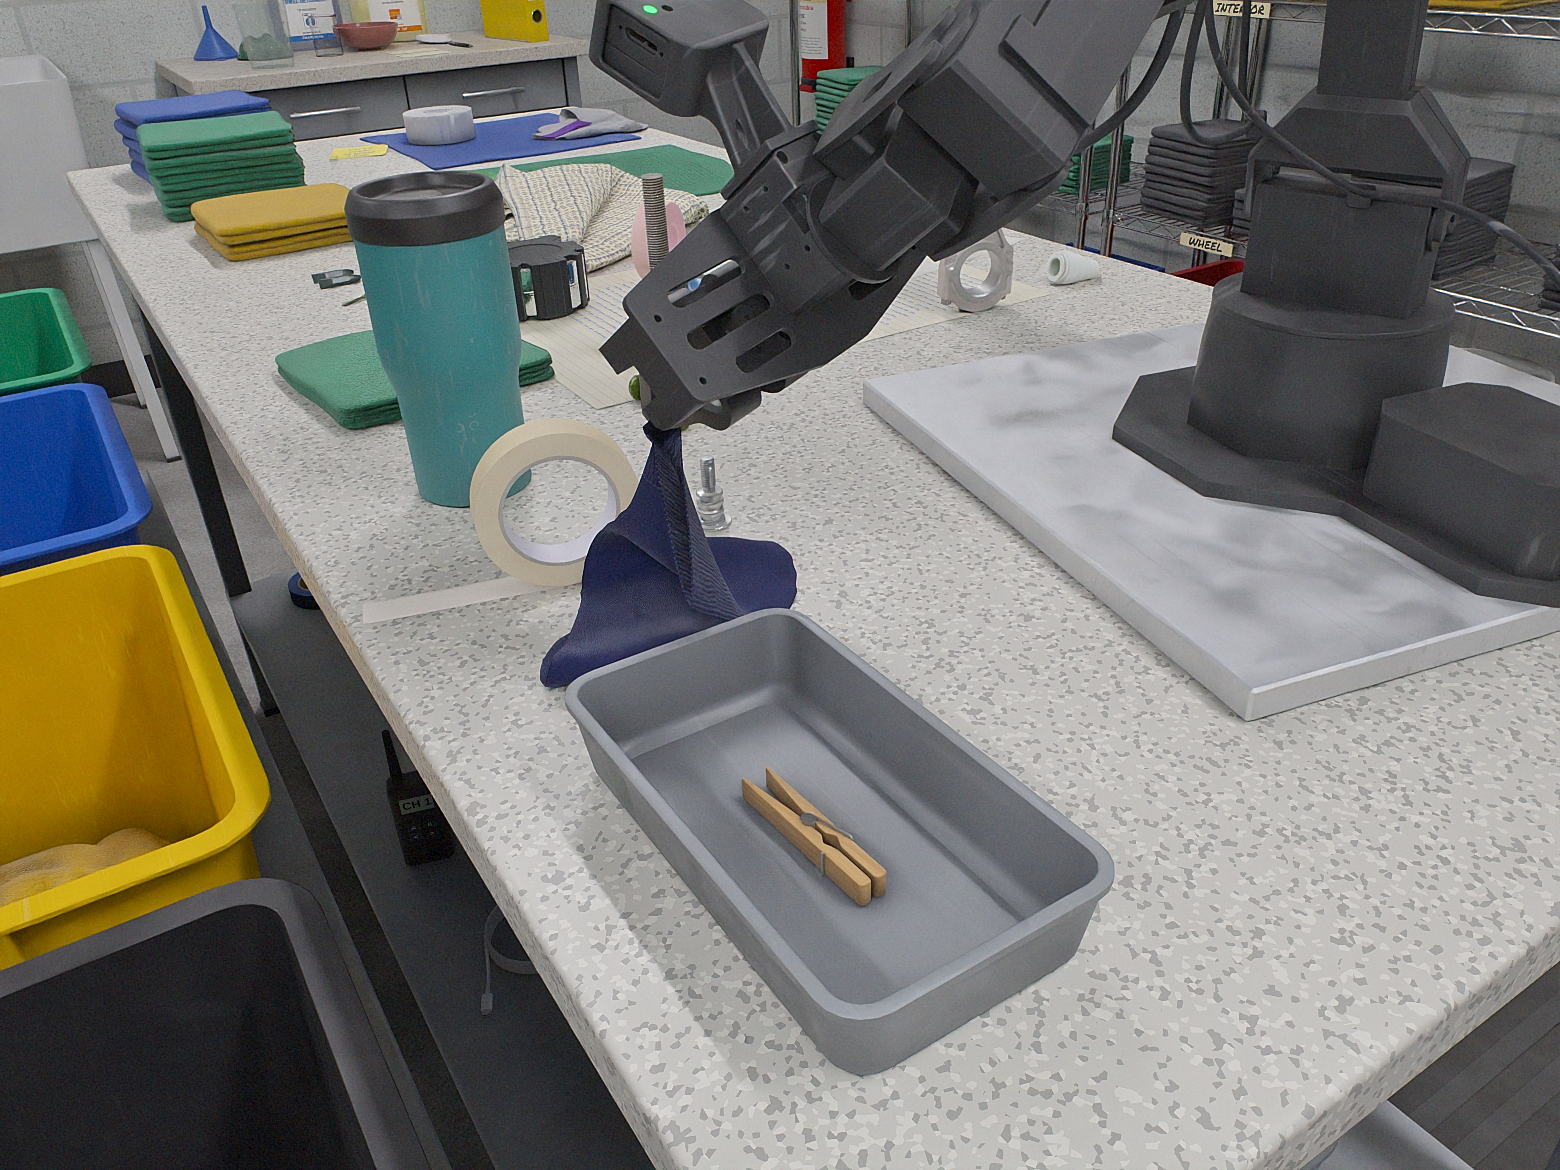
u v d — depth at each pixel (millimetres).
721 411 449
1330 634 518
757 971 381
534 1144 1070
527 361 854
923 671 534
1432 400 598
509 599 602
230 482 2896
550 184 1210
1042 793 461
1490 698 503
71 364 1487
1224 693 502
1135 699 511
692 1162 333
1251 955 389
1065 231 3327
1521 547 530
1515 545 532
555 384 862
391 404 803
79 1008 596
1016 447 697
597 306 1017
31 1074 594
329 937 597
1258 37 2624
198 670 810
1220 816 446
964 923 401
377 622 587
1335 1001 372
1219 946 393
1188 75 482
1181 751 480
